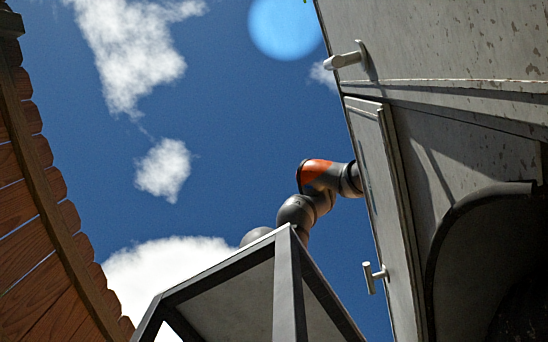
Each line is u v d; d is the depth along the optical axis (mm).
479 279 509
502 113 175
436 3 207
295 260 608
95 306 1231
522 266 505
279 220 1272
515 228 486
